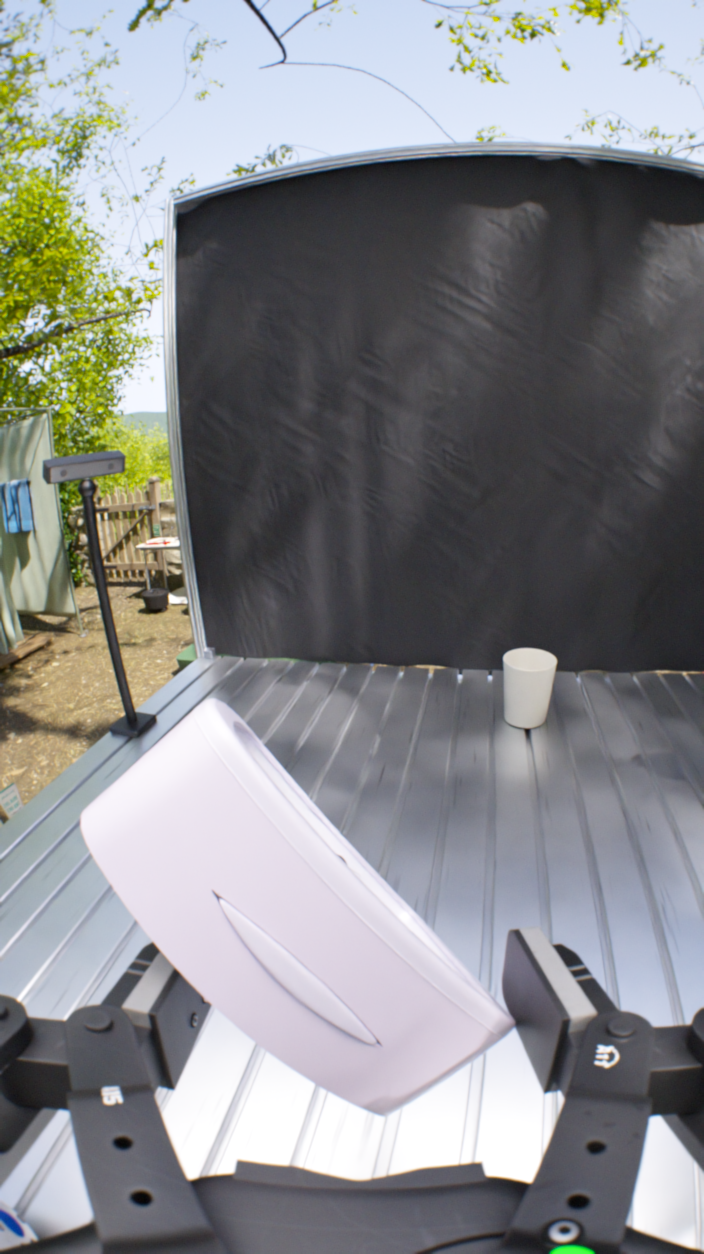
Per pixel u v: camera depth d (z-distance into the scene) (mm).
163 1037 60
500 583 863
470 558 857
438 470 826
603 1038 54
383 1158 194
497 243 682
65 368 4327
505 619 882
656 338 677
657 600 816
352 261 737
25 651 3205
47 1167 131
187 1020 72
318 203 708
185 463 909
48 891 401
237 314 798
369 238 715
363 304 758
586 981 77
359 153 642
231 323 804
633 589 813
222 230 746
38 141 3033
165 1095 228
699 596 794
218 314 801
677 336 670
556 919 387
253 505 907
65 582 3507
